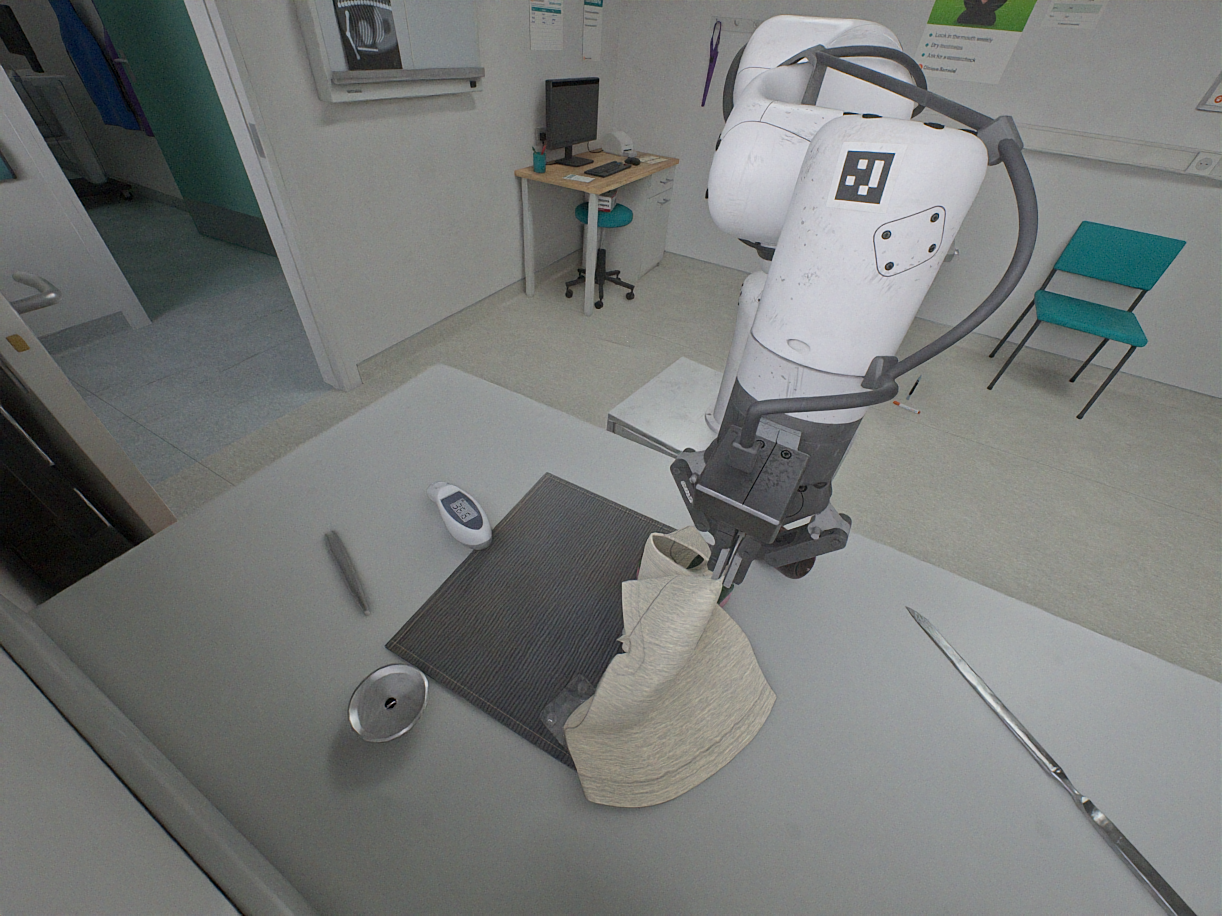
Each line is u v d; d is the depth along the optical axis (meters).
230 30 1.426
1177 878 0.394
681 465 0.341
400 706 0.434
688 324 3.051
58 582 1.456
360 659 0.481
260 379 2.300
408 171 2.127
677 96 3.108
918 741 0.461
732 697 0.466
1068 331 2.795
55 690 0.368
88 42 3.187
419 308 2.473
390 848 0.375
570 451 0.736
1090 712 0.493
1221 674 1.506
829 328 0.227
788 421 0.258
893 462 2.176
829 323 0.226
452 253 2.531
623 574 0.574
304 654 0.481
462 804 0.399
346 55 1.654
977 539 1.863
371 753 0.422
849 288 0.215
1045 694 0.504
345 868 0.364
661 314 3.129
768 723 0.464
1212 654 1.558
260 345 2.521
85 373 2.238
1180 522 2.016
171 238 3.499
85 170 3.860
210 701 0.443
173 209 3.949
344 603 0.525
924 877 0.384
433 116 2.134
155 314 2.681
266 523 0.596
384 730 0.418
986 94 2.434
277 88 1.587
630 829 0.395
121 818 0.274
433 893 0.357
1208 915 0.377
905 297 0.217
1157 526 1.988
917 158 0.185
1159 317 2.572
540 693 0.466
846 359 0.233
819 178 0.209
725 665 0.474
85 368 2.267
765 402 0.191
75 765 0.290
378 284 2.208
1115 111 2.256
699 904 0.363
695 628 0.381
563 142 2.779
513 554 0.584
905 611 0.568
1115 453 2.351
